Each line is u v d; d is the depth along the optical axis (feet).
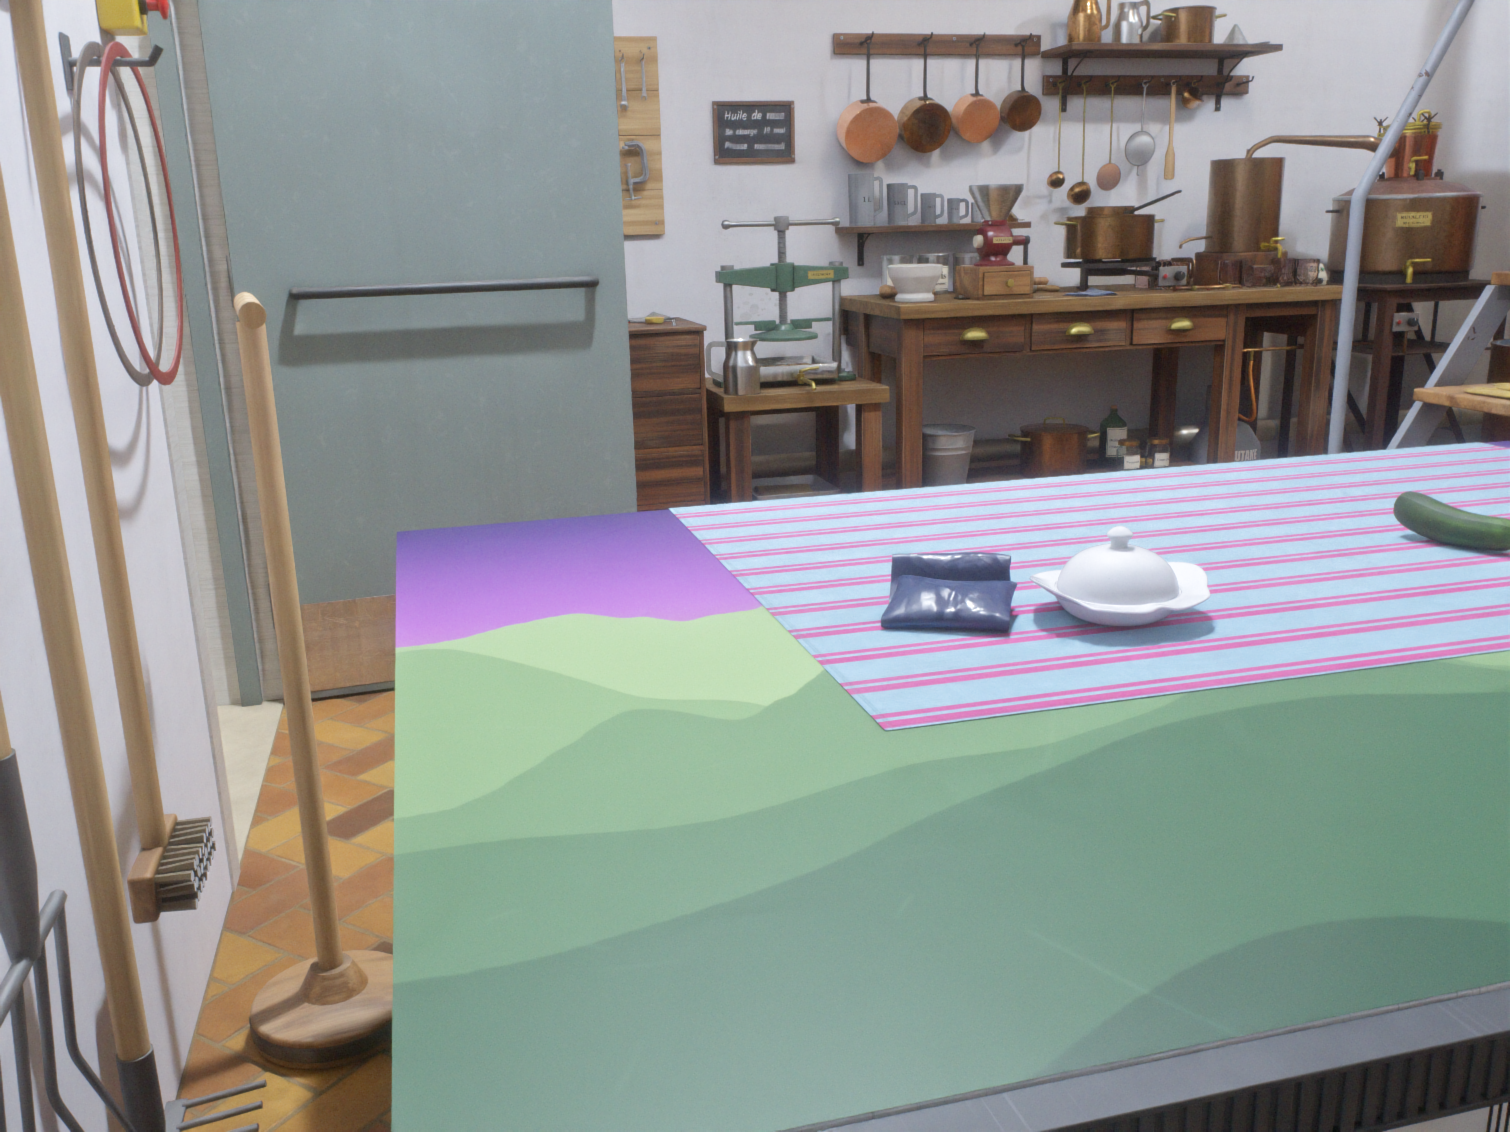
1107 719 3.393
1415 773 3.021
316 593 10.452
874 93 15.150
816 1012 2.170
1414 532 5.230
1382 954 2.294
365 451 10.314
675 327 13.209
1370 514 5.556
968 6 15.172
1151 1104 1.939
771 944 2.379
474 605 4.583
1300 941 2.341
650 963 2.328
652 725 3.437
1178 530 5.369
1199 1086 1.976
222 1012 6.423
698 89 14.641
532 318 10.503
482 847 2.783
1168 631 4.080
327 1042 5.909
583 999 2.225
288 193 9.679
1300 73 16.439
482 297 10.332
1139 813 2.858
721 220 15.071
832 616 4.329
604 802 2.985
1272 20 16.166
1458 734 3.236
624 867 2.679
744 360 13.271
